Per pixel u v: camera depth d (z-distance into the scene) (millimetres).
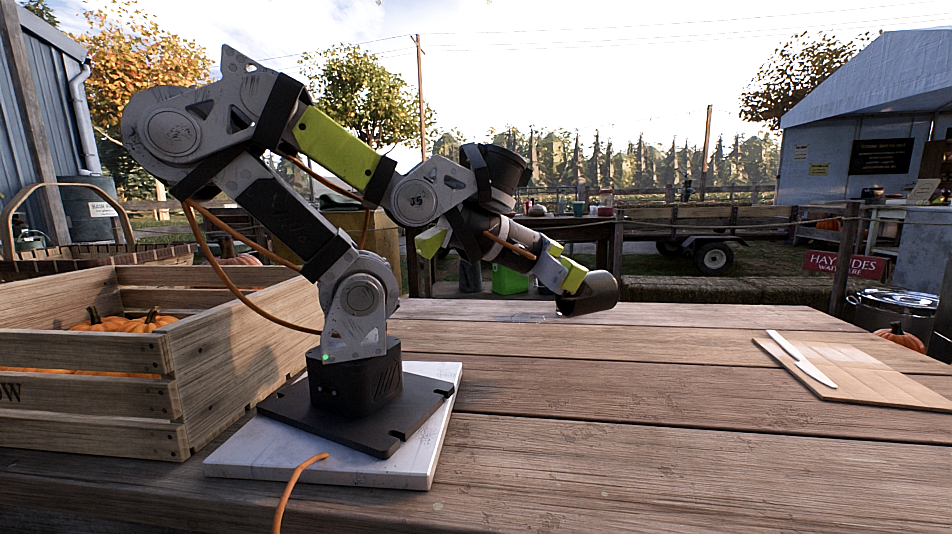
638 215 4511
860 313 2155
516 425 388
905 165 6332
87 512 329
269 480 321
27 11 4402
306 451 332
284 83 301
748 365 506
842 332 609
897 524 264
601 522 272
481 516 280
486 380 483
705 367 503
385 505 292
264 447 339
